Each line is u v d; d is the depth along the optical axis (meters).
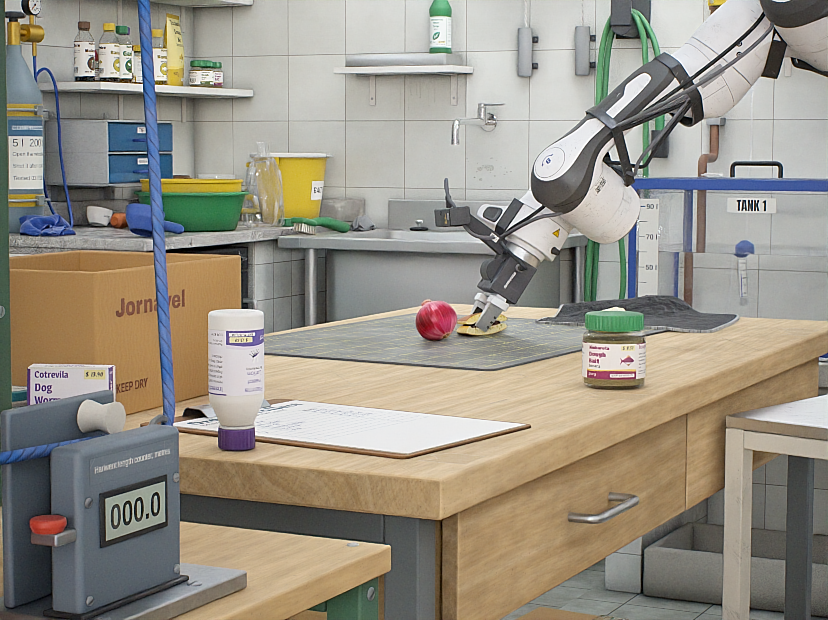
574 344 2.482
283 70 5.556
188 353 1.955
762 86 4.905
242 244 4.962
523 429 1.760
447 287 4.809
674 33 5.001
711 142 4.931
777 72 2.507
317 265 4.968
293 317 5.158
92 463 1.088
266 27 5.570
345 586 1.283
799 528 2.830
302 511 1.612
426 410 1.888
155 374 1.893
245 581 1.212
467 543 1.618
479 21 5.256
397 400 1.960
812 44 2.429
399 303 4.876
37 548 1.128
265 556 1.307
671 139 5.030
